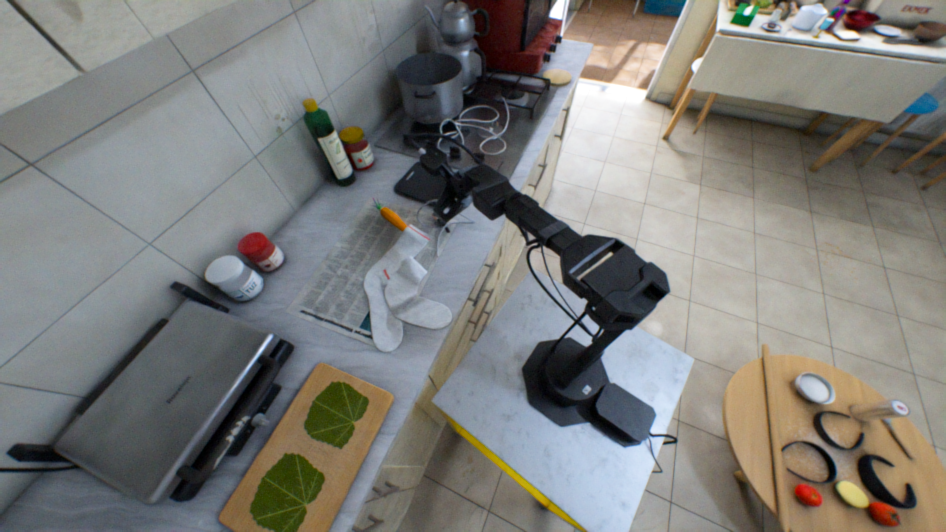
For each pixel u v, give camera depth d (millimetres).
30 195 484
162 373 595
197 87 631
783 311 1686
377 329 739
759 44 1796
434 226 905
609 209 2111
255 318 769
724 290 1764
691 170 2284
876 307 1681
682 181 2228
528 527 1242
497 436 711
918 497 1071
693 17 2248
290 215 943
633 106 2730
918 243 1887
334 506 547
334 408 632
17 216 480
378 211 944
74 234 542
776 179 2208
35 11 250
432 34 1291
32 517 571
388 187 999
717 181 2217
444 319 748
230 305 791
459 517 1266
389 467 760
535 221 494
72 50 273
